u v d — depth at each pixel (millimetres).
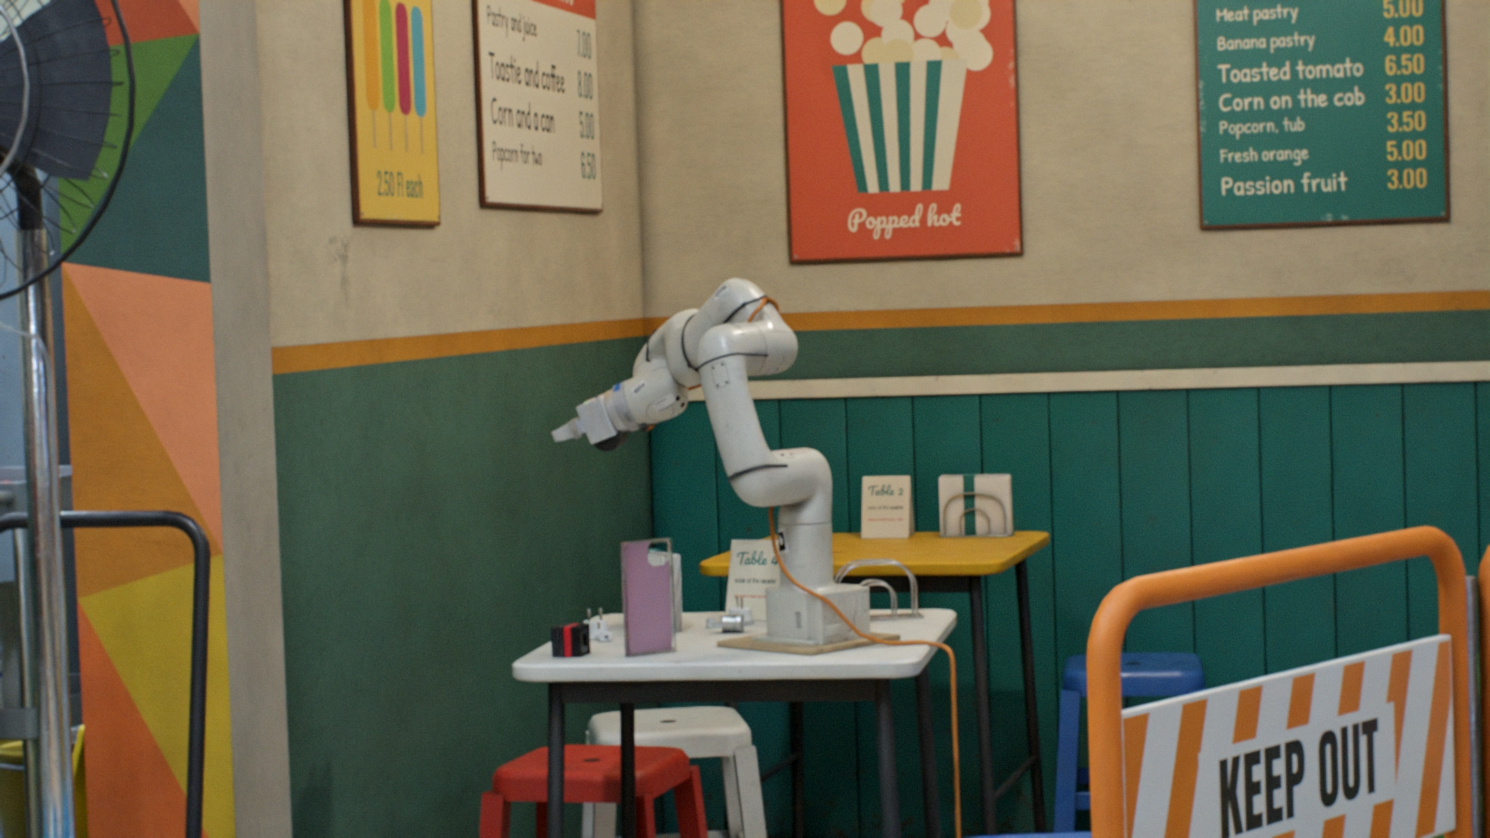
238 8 3886
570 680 3996
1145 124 5951
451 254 4937
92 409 3822
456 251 4964
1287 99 5869
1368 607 5890
